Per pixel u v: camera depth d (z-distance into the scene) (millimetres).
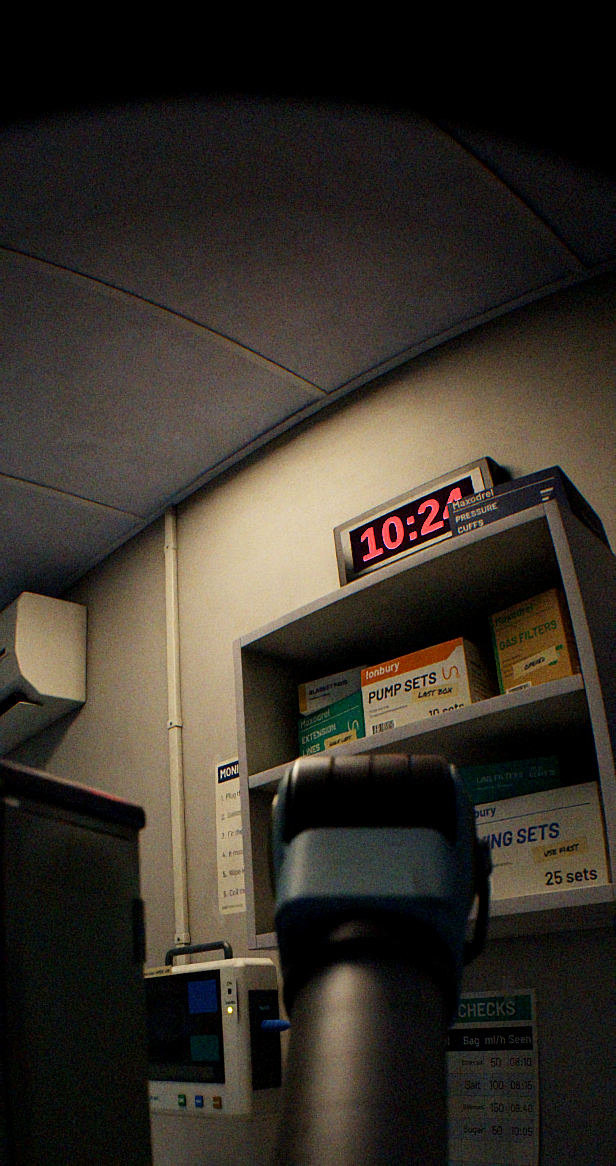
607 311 849
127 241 845
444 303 995
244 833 1145
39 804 366
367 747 976
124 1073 409
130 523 1769
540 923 936
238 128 601
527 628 864
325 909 342
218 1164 1600
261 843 1148
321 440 1343
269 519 1460
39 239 811
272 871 407
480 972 1158
